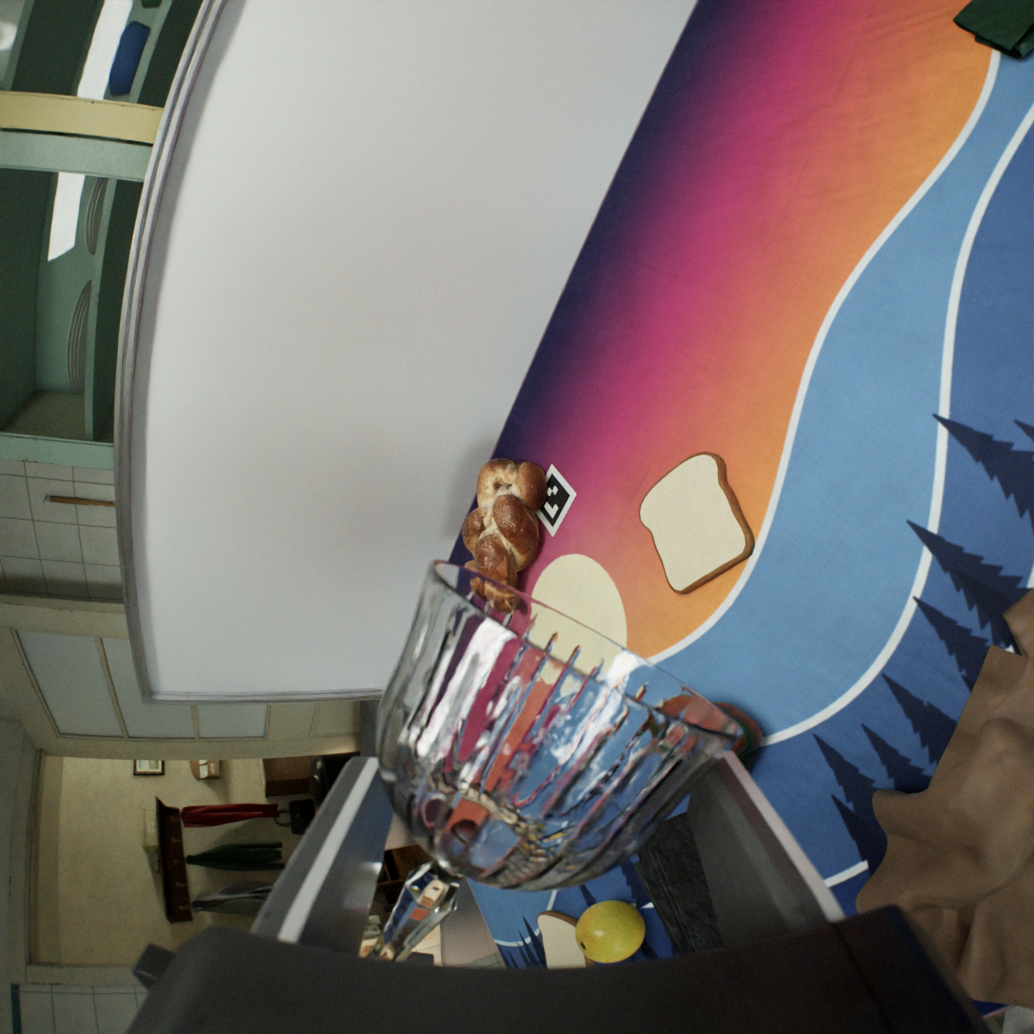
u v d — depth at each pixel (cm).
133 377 49.3
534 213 59.1
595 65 48.3
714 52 43.4
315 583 80.9
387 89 42.7
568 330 65.8
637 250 55.2
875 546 31.6
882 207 30.1
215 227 44.6
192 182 40.3
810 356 36.9
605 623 55.7
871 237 31.3
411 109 45.3
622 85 51.1
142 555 63.3
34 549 106.9
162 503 60.6
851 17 27.9
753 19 37.8
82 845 231.8
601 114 53.0
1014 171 19.9
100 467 79.3
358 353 61.5
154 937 210.3
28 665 110.3
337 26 35.9
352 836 8.2
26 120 38.7
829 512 35.2
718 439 44.9
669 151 50.6
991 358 24.0
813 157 35.0
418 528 83.2
